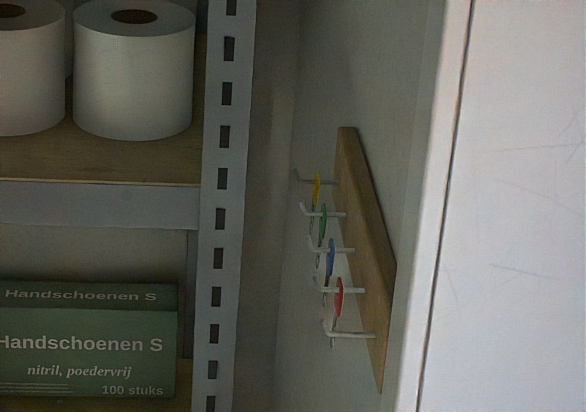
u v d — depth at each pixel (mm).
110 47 1160
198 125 1241
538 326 745
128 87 1175
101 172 1135
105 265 1619
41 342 1538
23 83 1172
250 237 1616
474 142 691
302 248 1410
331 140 1195
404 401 764
